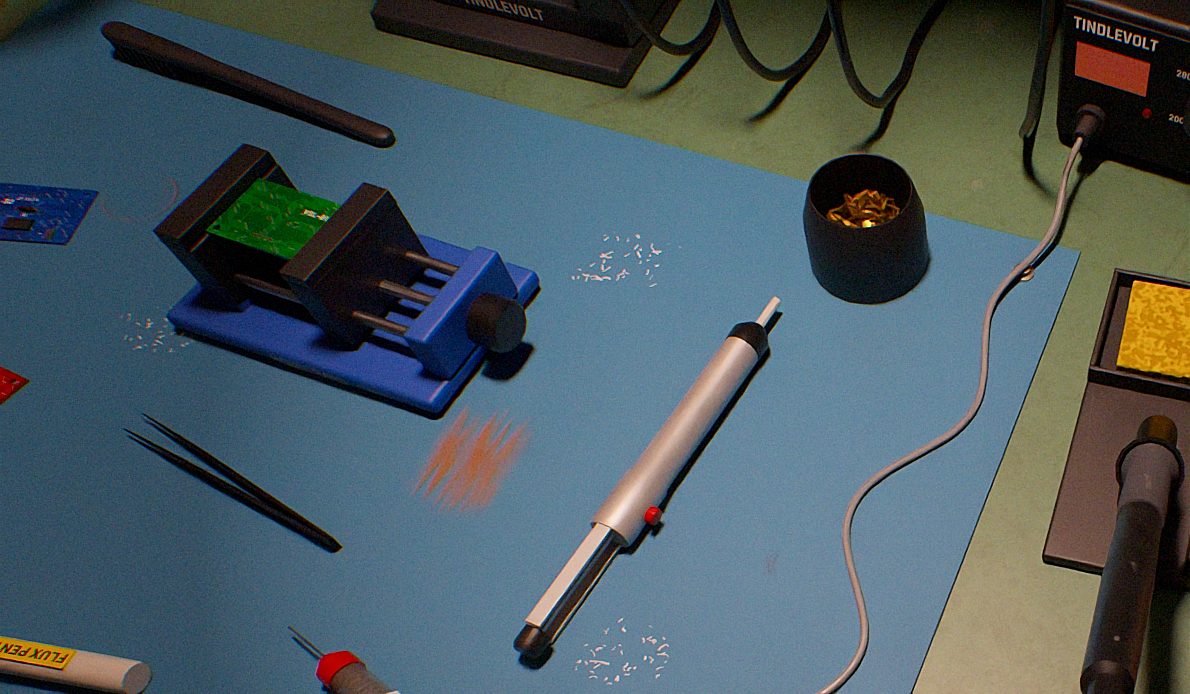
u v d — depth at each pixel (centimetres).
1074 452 55.9
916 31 70.5
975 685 50.5
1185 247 63.4
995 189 65.1
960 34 71.4
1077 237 63.5
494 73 68.4
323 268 53.3
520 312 56.2
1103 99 63.0
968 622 52.0
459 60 68.8
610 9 65.5
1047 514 54.8
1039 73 56.8
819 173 58.8
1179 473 46.9
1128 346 57.7
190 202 54.5
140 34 65.9
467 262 56.0
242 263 56.7
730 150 66.0
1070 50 61.4
